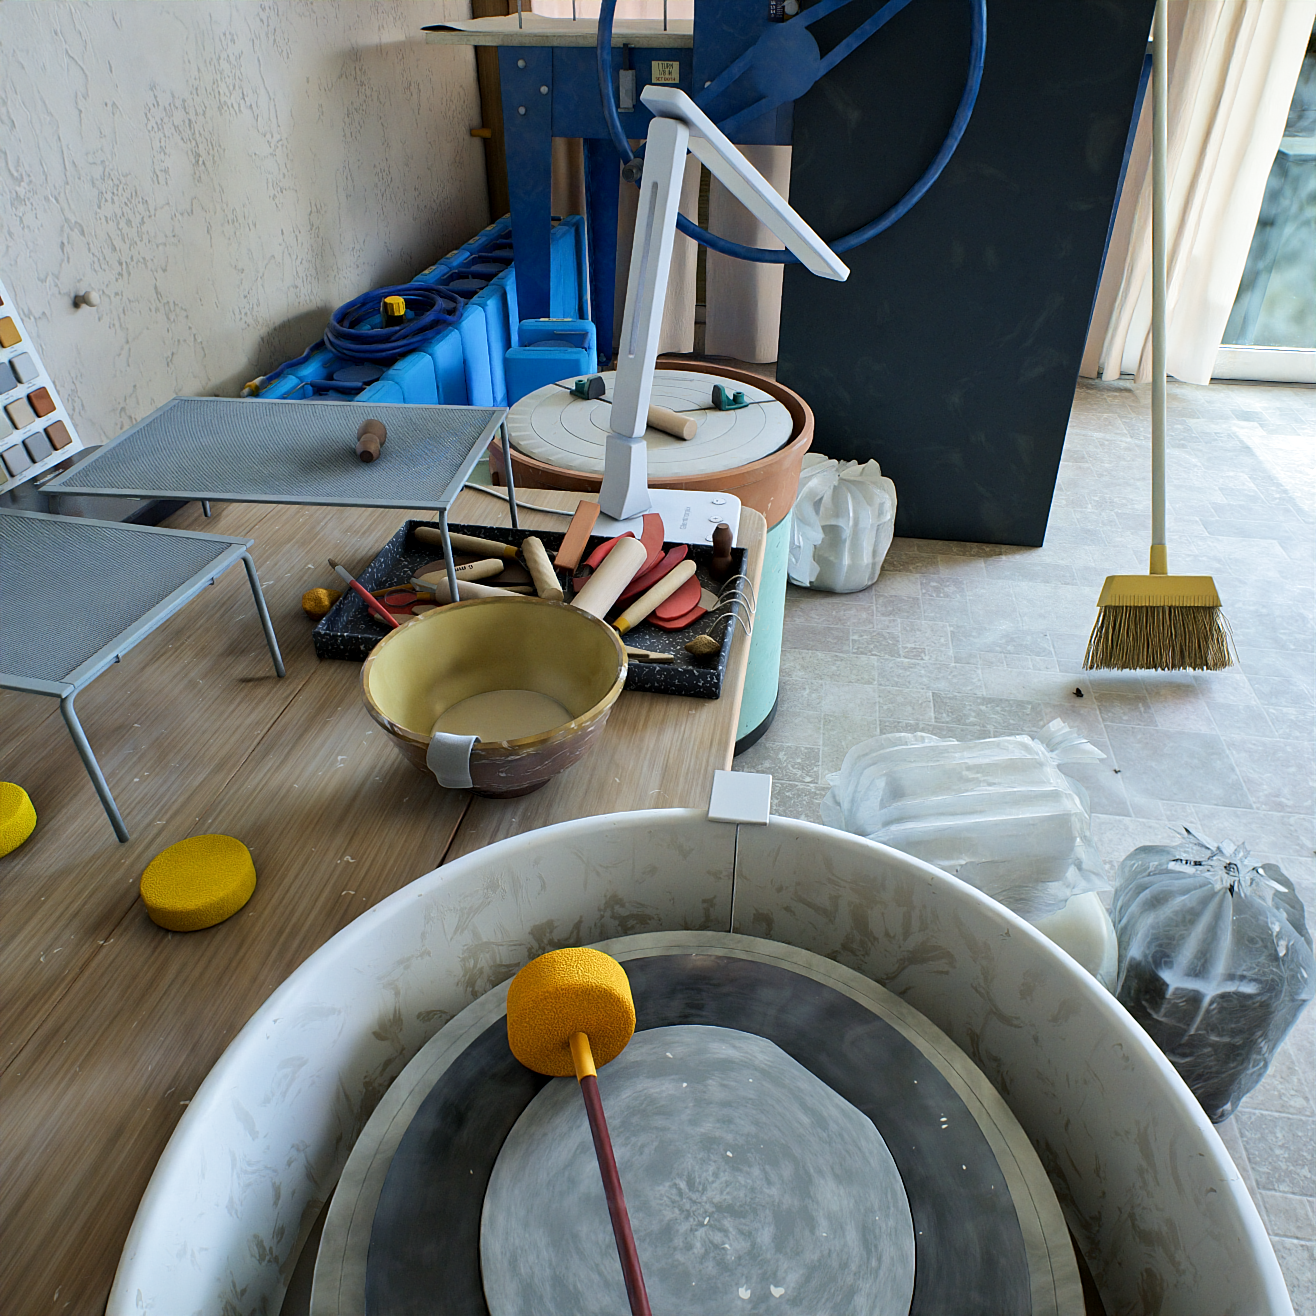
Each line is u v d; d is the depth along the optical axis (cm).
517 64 188.4
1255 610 189.1
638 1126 51.3
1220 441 257.1
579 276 279.6
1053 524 218.4
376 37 216.9
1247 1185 99.7
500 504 116.8
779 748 155.2
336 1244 47.6
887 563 203.8
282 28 180.4
